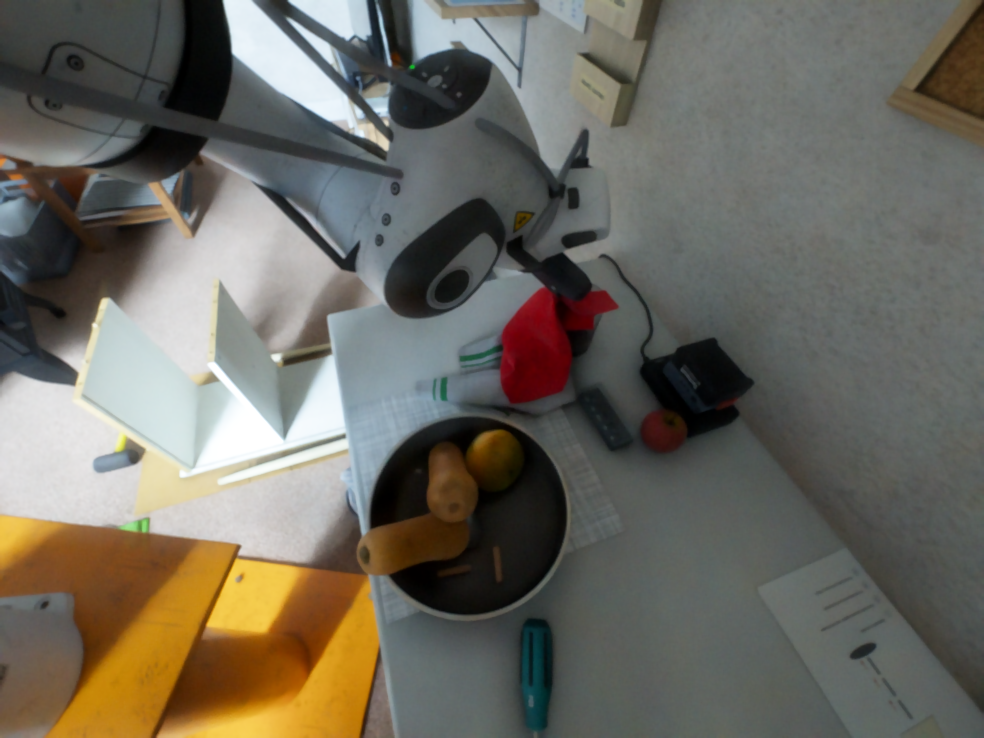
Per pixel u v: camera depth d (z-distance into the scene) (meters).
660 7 0.606
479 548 0.481
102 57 0.121
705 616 0.456
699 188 0.624
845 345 0.482
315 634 1.016
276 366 1.462
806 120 0.460
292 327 1.647
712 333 0.674
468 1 0.880
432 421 0.512
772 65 0.479
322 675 0.968
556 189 0.322
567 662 0.426
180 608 0.450
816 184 0.467
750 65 0.503
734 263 0.599
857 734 0.399
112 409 0.977
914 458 0.444
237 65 0.228
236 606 1.046
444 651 0.428
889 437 0.462
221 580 0.469
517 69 1.060
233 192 2.224
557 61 0.898
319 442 1.339
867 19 0.387
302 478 1.270
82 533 0.493
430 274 0.277
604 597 0.464
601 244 0.918
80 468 1.261
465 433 0.550
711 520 0.522
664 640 0.441
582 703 0.406
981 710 0.416
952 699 0.418
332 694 0.947
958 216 0.363
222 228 2.025
